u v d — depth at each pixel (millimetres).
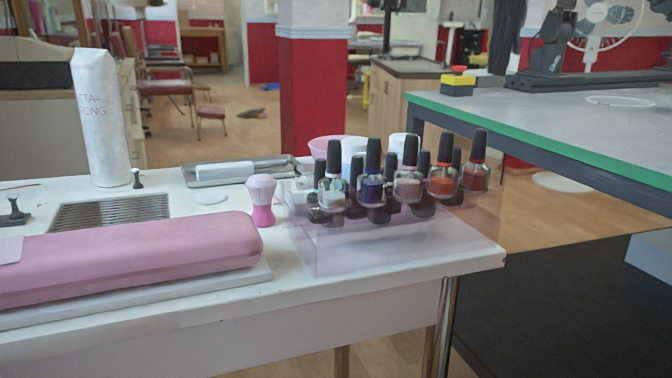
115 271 433
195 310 451
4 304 410
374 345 1527
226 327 489
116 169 740
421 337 1570
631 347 1202
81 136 1685
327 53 2376
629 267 1587
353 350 1502
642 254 1565
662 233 1605
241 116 4830
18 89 1620
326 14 2306
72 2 2651
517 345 1196
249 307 471
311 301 495
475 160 541
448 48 7566
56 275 417
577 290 1445
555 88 1367
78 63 676
